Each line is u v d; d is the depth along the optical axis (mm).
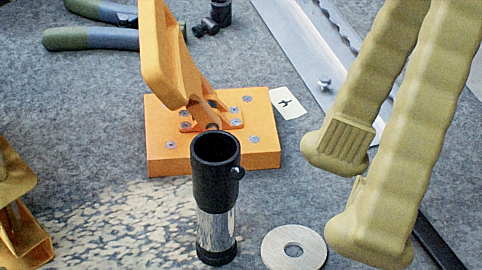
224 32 971
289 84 908
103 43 937
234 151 680
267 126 828
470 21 462
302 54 939
